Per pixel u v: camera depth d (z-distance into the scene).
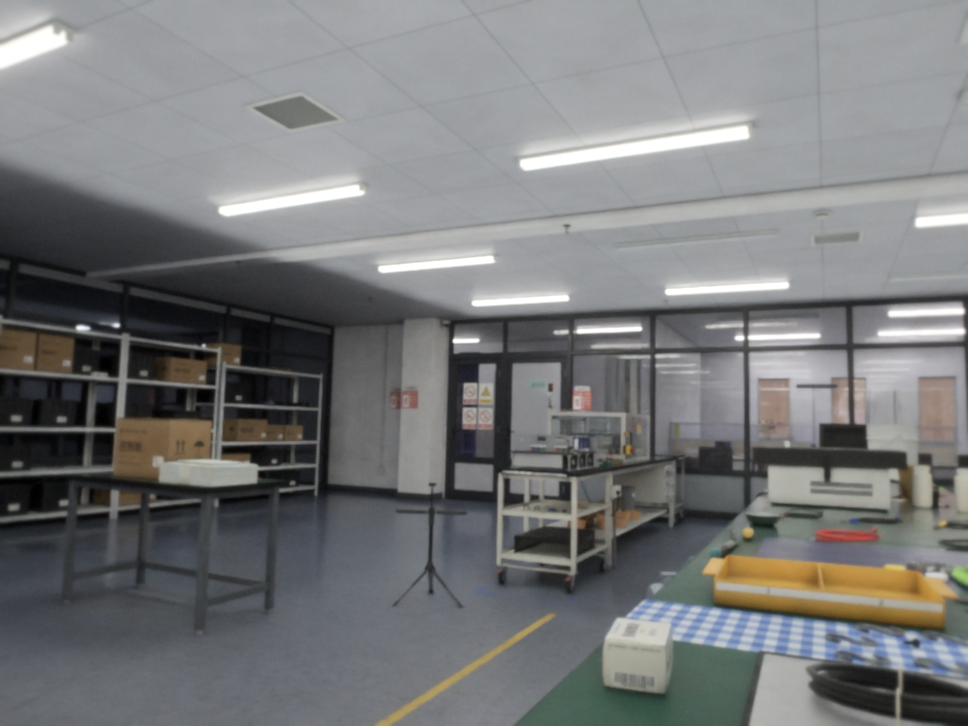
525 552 5.013
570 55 2.968
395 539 6.634
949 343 7.797
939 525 2.248
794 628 1.067
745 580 1.394
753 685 0.792
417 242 5.887
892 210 4.886
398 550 6.063
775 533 2.078
